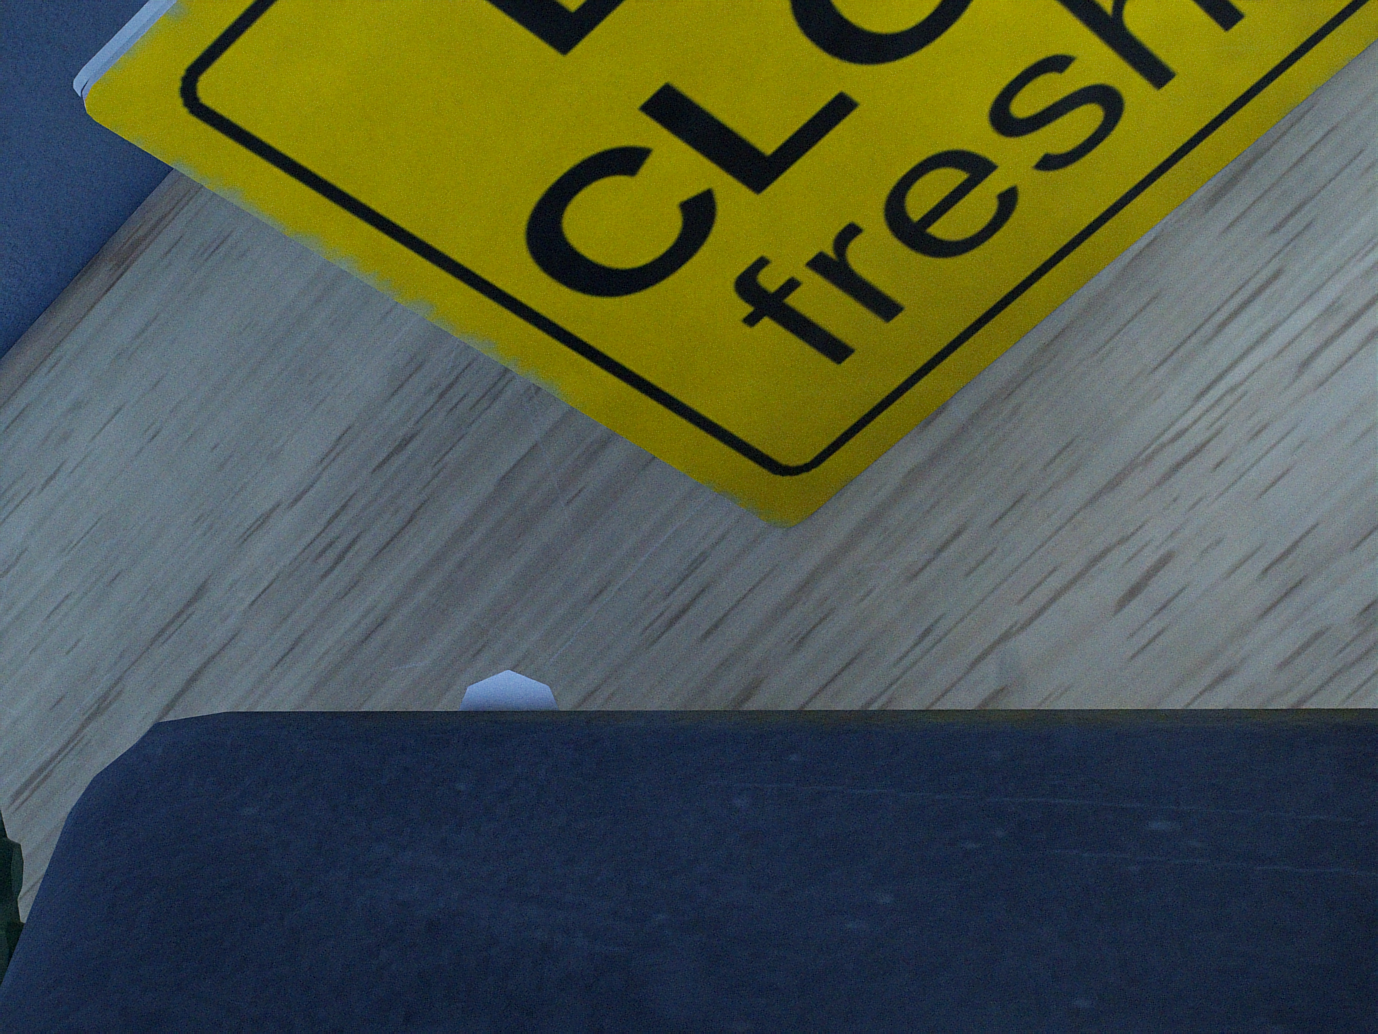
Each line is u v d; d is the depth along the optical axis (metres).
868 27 0.325
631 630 0.389
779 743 0.061
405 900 0.056
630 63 0.318
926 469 0.372
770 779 0.060
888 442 0.373
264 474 0.422
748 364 0.356
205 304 0.431
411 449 0.410
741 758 0.061
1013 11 0.329
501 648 0.399
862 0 0.322
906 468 0.373
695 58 0.320
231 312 0.428
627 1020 0.052
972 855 0.057
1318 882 0.056
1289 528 0.348
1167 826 0.058
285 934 0.055
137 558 0.431
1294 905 0.055
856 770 0.060
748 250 0.342
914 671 0.369
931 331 0.361
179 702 0.424
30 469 0.443
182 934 0.055
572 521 0.396
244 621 0.420
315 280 0.422
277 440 0.421
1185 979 0.053
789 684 0.377
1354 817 0.058
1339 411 0.347
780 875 0.056
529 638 0.397
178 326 0.433
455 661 0.402
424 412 0.410
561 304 0.339
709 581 0.385
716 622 0.383
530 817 0.058
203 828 0.058
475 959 0.054
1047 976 0.053
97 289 0.441
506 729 0.062
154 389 0.434
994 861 0.057
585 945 0.054
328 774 0.060
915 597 0.370
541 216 0.329
